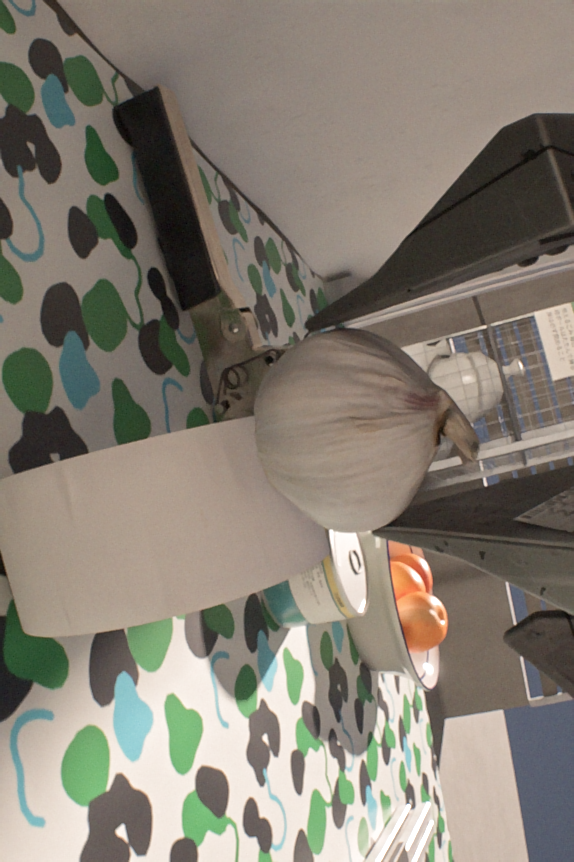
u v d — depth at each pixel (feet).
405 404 0.523
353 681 1.881
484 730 21.183
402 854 1.512
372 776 1.831
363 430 0.500
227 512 0.646
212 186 1.792
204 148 1.772
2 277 0.900
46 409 0.933
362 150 1.915
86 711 0.844
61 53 1.173
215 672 1.187
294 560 0.687
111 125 1.311
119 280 1.211
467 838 15.126
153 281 1.338
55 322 0.999
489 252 0.419
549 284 4.034
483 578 15.641
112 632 0.945
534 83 1.701
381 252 2.582
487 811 18.577
